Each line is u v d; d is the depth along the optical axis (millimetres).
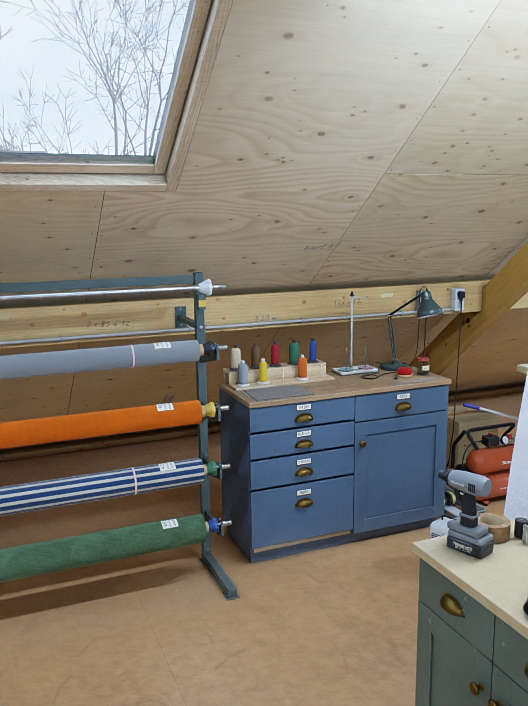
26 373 2823
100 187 2766
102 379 4443
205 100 2481
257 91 2502
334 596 3244
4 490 2889
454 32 2472
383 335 4904
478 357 5856
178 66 2383
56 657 2826
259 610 3137
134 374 4491
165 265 3401
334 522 3644
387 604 3173
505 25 2501
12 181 2637
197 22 2229
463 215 3652
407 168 3150
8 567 2909
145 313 3594
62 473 4827
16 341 3361
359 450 3624
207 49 2278
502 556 2041
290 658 2799
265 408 3377
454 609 1965
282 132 2731
